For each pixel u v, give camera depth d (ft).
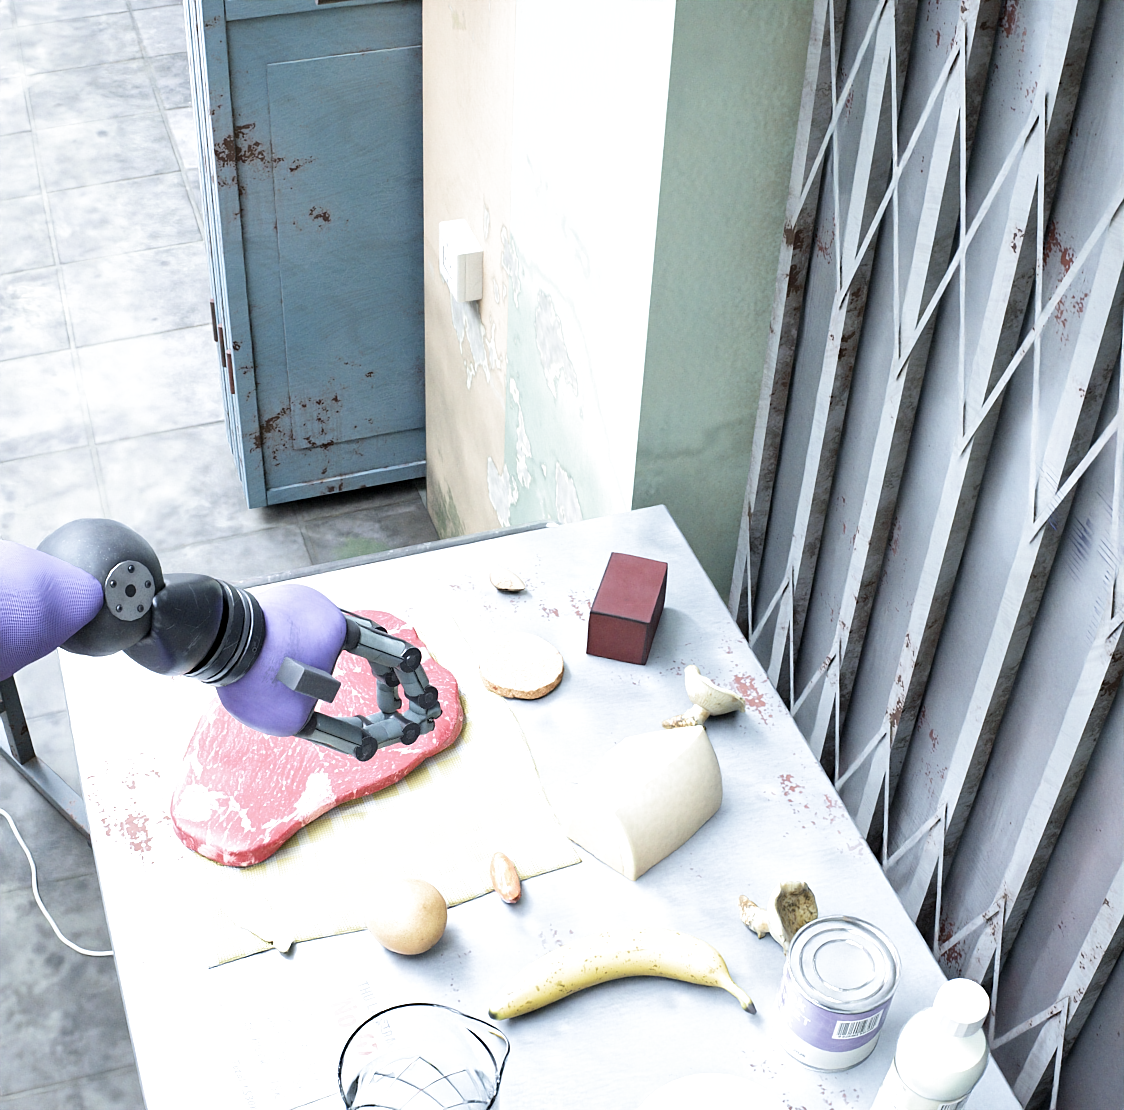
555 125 5.459
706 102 4.547
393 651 3.310
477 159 6.455
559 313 5.832
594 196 5.233
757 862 3.980
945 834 4.609
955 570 4.384
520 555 4.775
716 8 4.355
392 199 7.553
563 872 3.937
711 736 4.283
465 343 7.216
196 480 8.817
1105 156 3.426
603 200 5.160
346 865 3.921
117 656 4.406
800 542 5.194
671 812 3.926
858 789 5.314
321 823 4.013
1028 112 3.664
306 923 3.786
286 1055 3.520
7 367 9.530
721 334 5.136
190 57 7.339
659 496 5.514
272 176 7.280
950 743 4.648
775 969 3.747
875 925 3.848
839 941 3.515
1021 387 3.943
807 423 5.156
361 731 3.350
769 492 5.478
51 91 12.224
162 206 10.955
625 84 4.774
